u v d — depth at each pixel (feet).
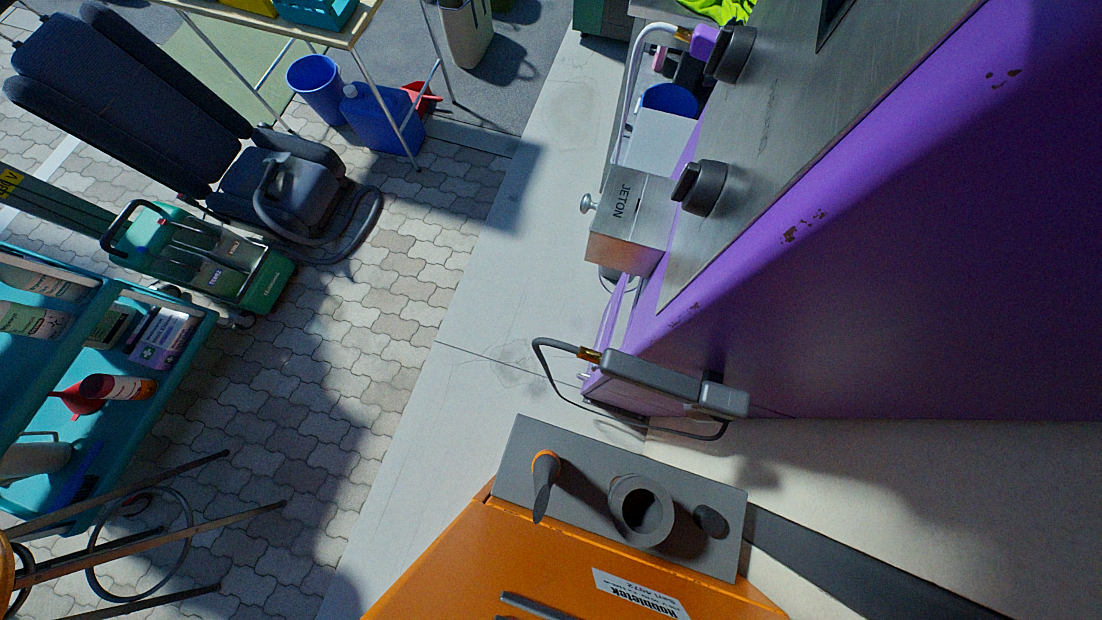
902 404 1.093
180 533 3.467
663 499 1.320
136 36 4.019
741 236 0.728
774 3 0.992
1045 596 0.821
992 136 0.329
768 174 0.663
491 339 5.133
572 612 0.933
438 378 4.976
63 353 3.306
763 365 1.167
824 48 0.591
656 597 1.203
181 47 6.918
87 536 4.446
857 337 0.779
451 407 4.858
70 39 3.667
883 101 0.415
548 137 6.186
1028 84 0.288
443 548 1.044
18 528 2.806
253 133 5.255
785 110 0.676
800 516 1.616
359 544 4.386
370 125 5.501
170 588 4.272
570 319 5.208
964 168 0.365
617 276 5.198
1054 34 0.263
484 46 6.686
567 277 5.405
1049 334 0.566
